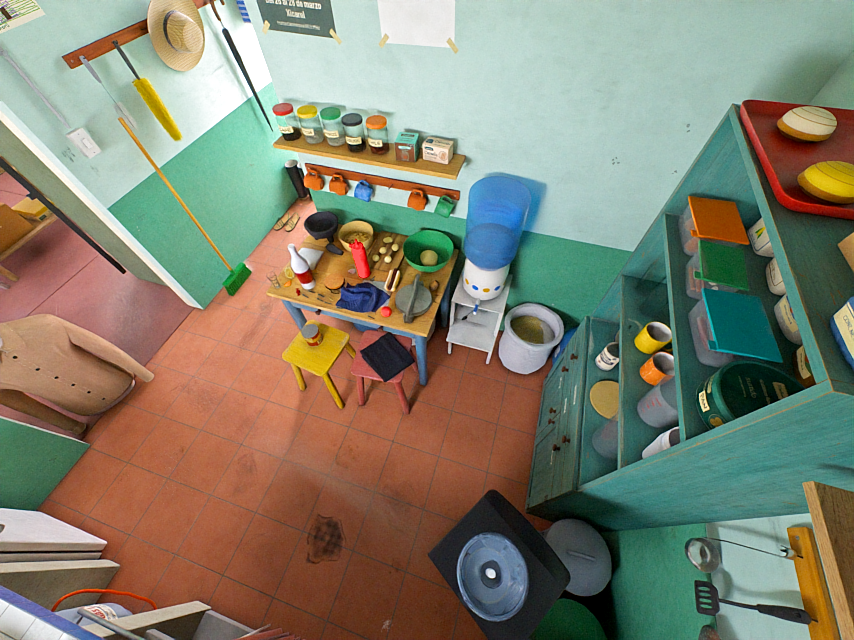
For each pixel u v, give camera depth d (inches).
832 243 22.55
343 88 57.50
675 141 49.24
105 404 86.03
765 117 31.38
